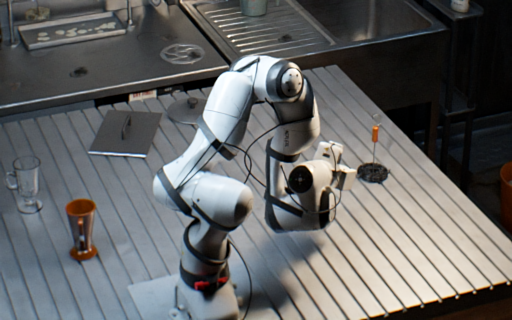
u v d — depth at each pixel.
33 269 3.207
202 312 2.924
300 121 3.056
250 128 3.903
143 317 3.014
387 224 3.424
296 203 3.100
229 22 4.631
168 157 3.732
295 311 3.067
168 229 3.384
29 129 3.873
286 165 3.702
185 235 2.936
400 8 4.866
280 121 3.046
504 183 4.782
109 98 4.817
